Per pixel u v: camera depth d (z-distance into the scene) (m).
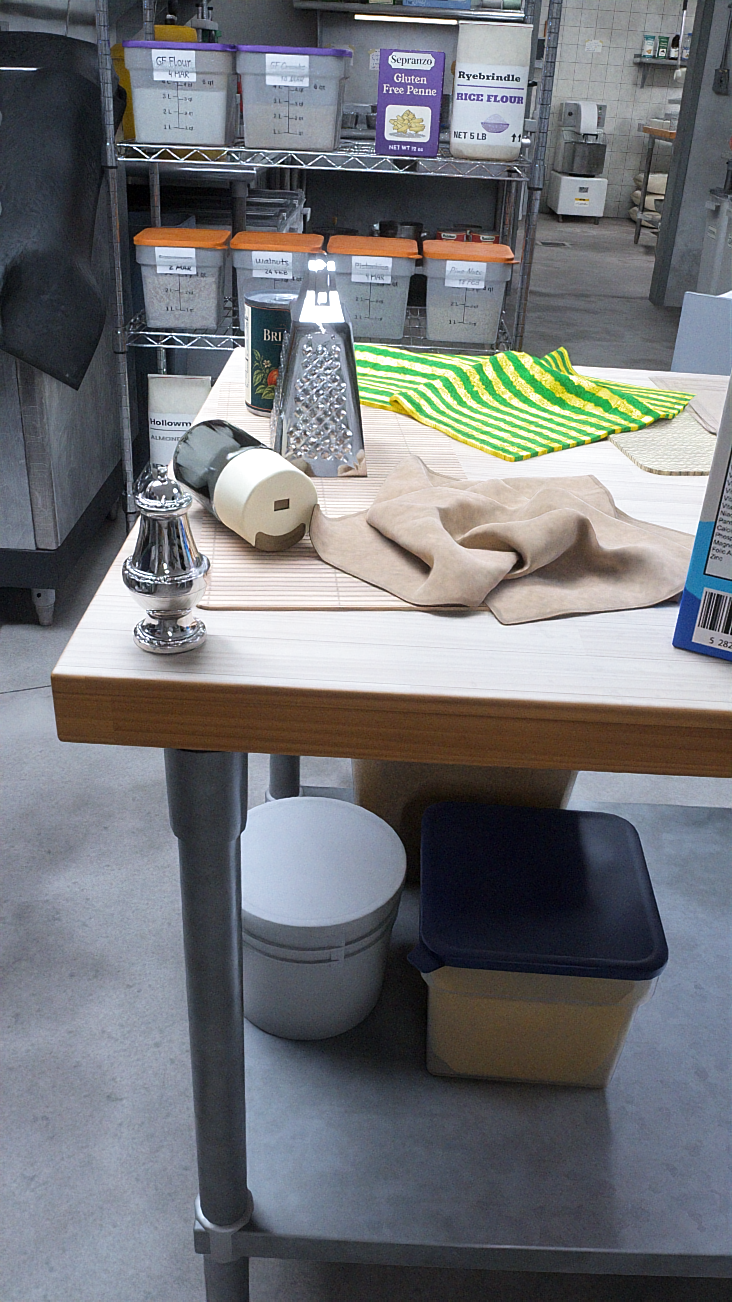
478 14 5.092
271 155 3.201
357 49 5.444
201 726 0.549
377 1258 0.875
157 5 3.999
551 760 0.554
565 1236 0.872
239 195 2.839
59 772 1.840
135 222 2.830
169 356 2.775
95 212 2.069
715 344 1.683
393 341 4.879
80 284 1.932
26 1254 1.087
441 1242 0.864
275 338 0.893
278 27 5.402
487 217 5.849
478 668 0.562
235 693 0.539
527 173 2.194
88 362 1.999
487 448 0.878
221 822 0.642
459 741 0.549
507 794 1.170
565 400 0.988
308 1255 0.876
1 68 2.028
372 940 0.999
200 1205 0.873
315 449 0.795
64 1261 1.083
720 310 1.657
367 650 0.573
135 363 2.787
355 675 0.549
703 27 5.328
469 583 0.616
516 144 2.090
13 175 1.891
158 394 2.404
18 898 1.559
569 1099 0.994
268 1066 1.013
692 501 0.803
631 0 9.167
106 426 2.472
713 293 5.127
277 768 1.352
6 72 2.027
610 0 9.174
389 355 1.079
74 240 1.964
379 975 1.055
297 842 1.046
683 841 1.346
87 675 0.538
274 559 0.666
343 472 0.803
